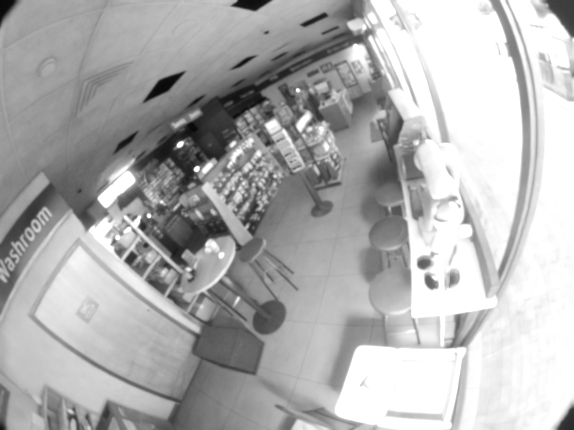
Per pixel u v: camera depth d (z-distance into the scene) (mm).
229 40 2064
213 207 3657
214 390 1885
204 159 7001
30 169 913
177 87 2704
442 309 629
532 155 223
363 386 751
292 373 1710
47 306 1039
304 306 2266
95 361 1281
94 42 570
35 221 1060
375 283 1218
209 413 1646
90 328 1369
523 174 283
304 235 3212
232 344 1819
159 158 7919
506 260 448
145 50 1111
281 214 4038
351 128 5614
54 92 610
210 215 3567
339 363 1577
